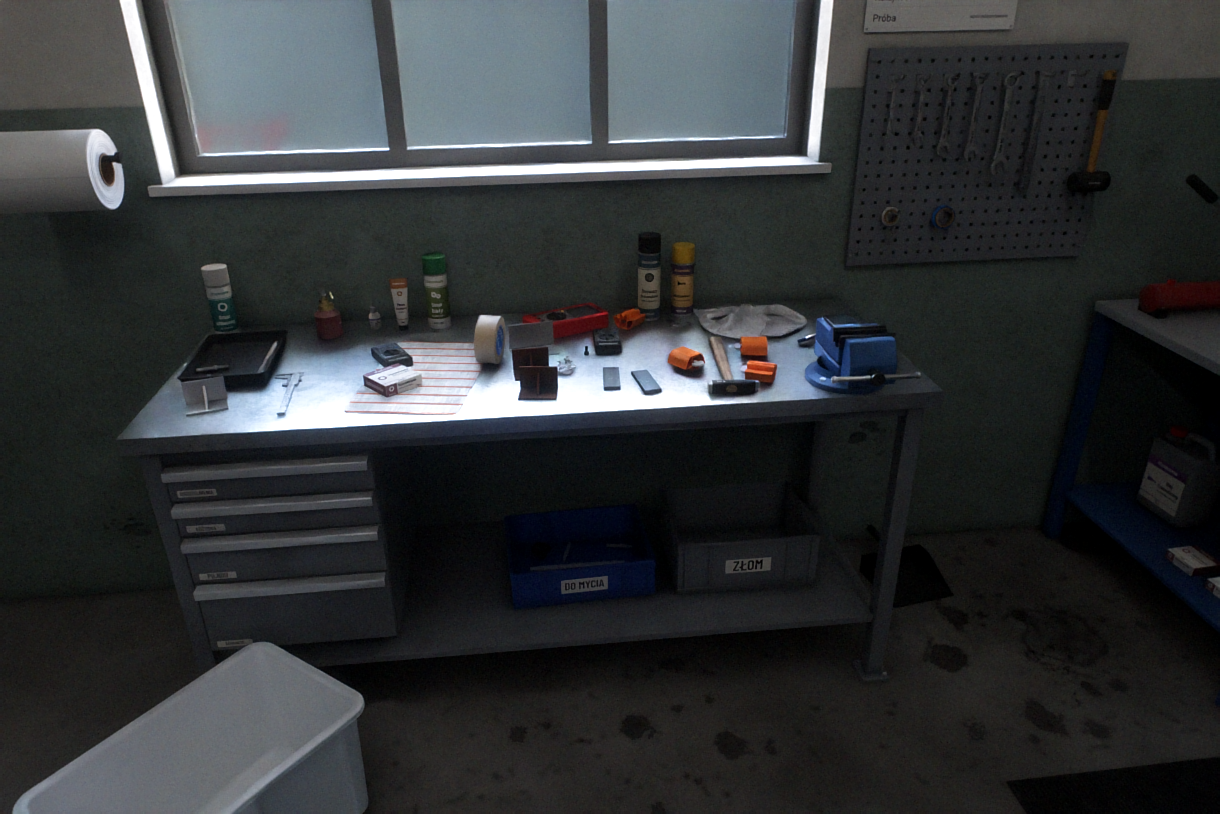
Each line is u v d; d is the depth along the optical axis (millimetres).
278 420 1925
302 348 2321
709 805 2061
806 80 2513
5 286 2378
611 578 2404
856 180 2479
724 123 2568
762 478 2905
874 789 2095
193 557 2032
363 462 1937
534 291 2540
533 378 2038
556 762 2183
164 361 2517
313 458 1953
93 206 2091
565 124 2522
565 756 2200
